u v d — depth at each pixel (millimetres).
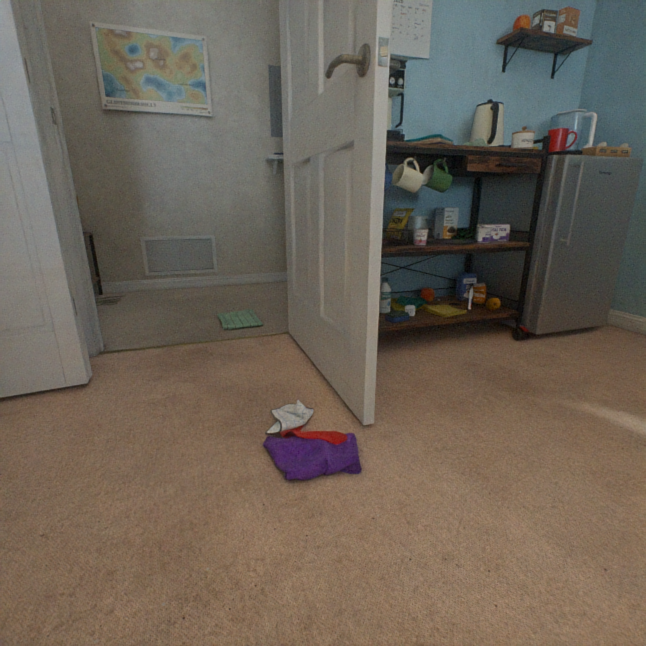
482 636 576
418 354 1667
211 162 2863
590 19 2000
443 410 1211
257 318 2164
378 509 817
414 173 1449
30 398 1298
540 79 2003
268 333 1950
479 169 1519
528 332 1949
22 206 1160
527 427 1116
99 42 2440
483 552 715
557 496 852
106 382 1413
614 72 1935
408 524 778
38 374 1293
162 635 579
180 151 2778
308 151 1342
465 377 1442
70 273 1302
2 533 761
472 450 1013
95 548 727
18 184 1143
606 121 1995
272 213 3113
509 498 846
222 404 1253
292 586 652
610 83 1958
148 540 744
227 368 1531
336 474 924
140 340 1856
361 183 960
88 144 2589
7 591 646
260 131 2913
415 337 1882
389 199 1916
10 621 599
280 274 3266
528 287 1803
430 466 951
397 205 1939
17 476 922
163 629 587
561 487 879
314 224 1358
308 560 700
